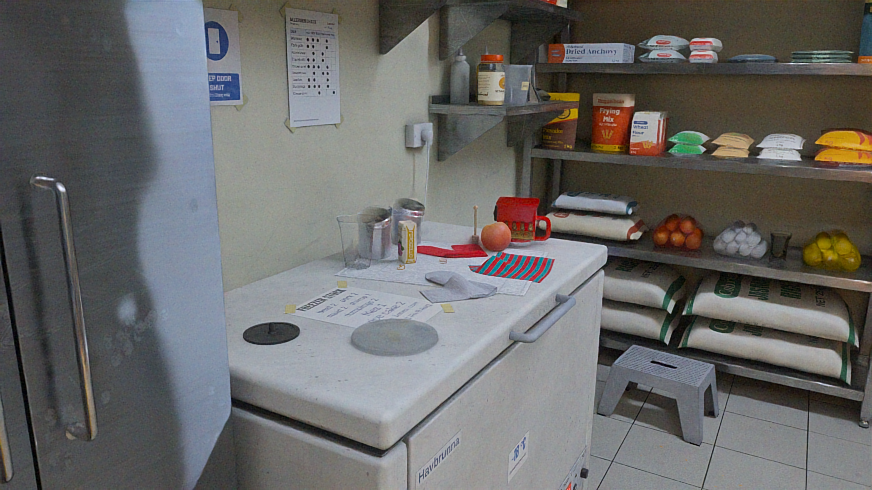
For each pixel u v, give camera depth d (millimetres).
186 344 903
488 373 1195
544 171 3397
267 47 1592
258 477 1052
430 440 1024
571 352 1657
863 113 2712
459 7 2228
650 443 2413
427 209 2382
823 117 2786
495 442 1273
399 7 1927
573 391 1724
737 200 3023
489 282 1474
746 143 2609
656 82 3093
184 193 867
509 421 1326
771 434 2485
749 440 2441
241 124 1552
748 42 2867
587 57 2821
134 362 834
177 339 888
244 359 1066
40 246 711
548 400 1540
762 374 2680
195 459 946
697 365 2562
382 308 1306
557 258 1686
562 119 2916
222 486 1002
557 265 1623
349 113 1907
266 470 1039
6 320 690
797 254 2795
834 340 2665
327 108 1813
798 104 2822
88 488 801
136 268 818
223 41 1469
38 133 693
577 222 2995
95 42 733
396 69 2088
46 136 700
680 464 2283
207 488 974
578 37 3231
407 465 980
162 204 839
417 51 2182
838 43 2705
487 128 2270
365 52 1935
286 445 1002
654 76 3092
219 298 946
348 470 945
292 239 1764
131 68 776
